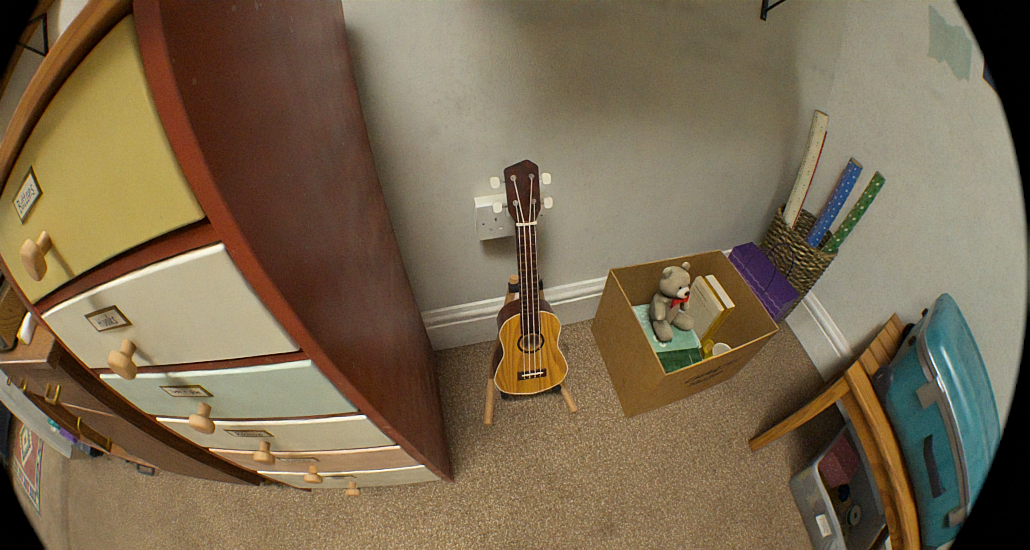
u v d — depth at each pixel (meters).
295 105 0.197
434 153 0.548
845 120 0.528
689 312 0.898
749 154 0.685
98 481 0.360
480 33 0.415
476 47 0.430
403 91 0.457
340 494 0.635
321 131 0.255
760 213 0.877
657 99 0.545
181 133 0.085
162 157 0.087
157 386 0.199
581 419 0.784
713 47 0.465
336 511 0.601
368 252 0.388
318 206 0.239
